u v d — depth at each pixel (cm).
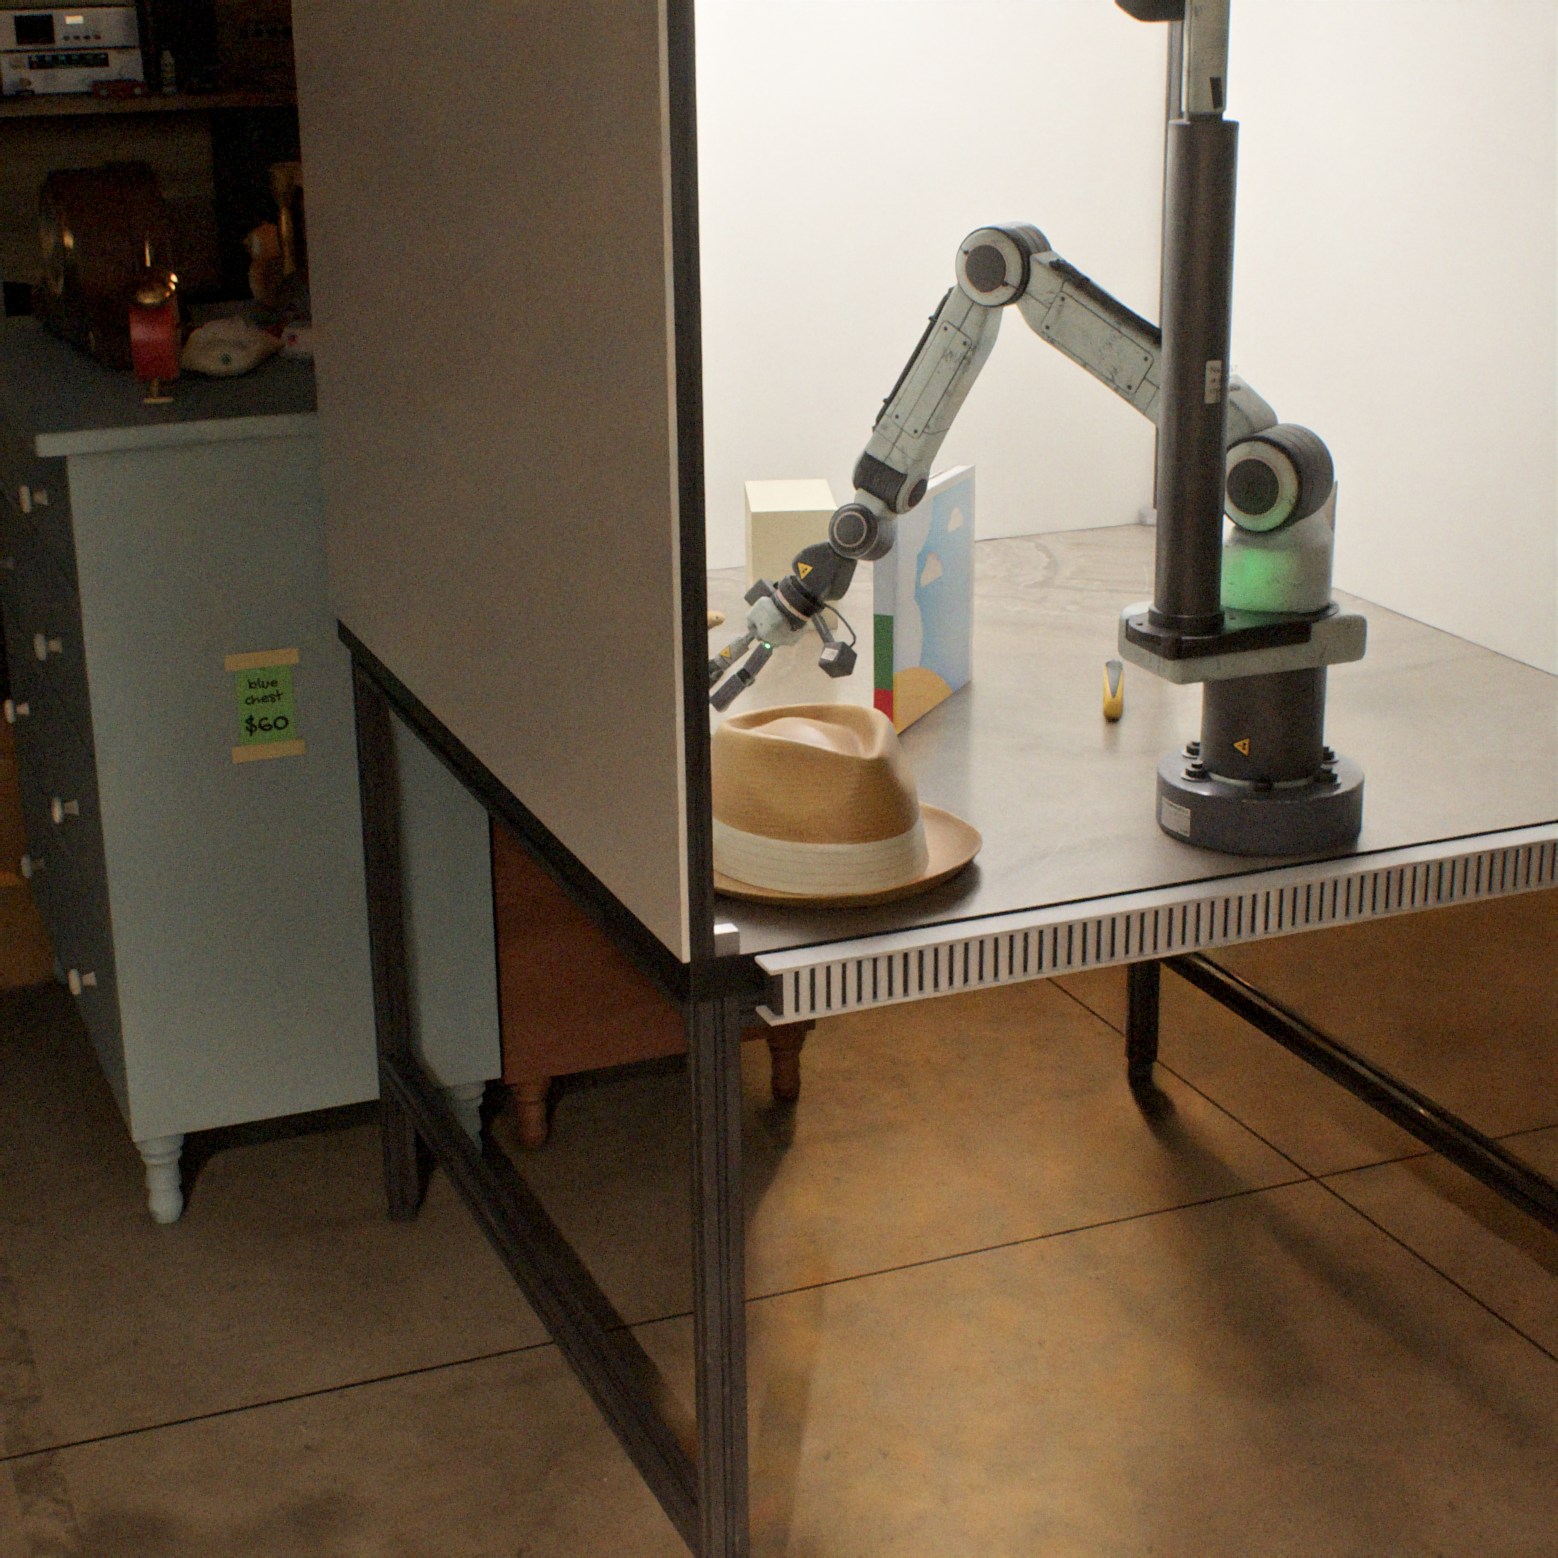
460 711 244.5
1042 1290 294.6
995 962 201.2
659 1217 312.0
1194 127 194.6
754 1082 347.2
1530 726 246.3
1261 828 213.3
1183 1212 311.5
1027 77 304.5
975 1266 299.9
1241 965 382.9
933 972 199.0
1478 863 216.3
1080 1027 362.7
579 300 196.2
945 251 306.9
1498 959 383.8
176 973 301.5
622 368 189.2
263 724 296.8
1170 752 224.9
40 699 335.6
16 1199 318.1
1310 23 285.9
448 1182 321.2
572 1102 342.1
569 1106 341.0
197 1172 324.4
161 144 897.0
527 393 211.6
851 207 300.9
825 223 300.3
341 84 255.7
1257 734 214.6
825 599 234.3
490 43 208.6
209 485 286.9
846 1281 297.0
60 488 288.3
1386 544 285.7
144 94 832.5
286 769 299.5
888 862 206.7
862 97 297.6
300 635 295.6
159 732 292.7
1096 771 235.2
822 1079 347.9
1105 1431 267.3
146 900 297.6
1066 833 219.9
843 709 217.0
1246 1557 246.7
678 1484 221.0
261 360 309.7
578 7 187.8
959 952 199.3
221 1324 289.6
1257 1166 322.5
